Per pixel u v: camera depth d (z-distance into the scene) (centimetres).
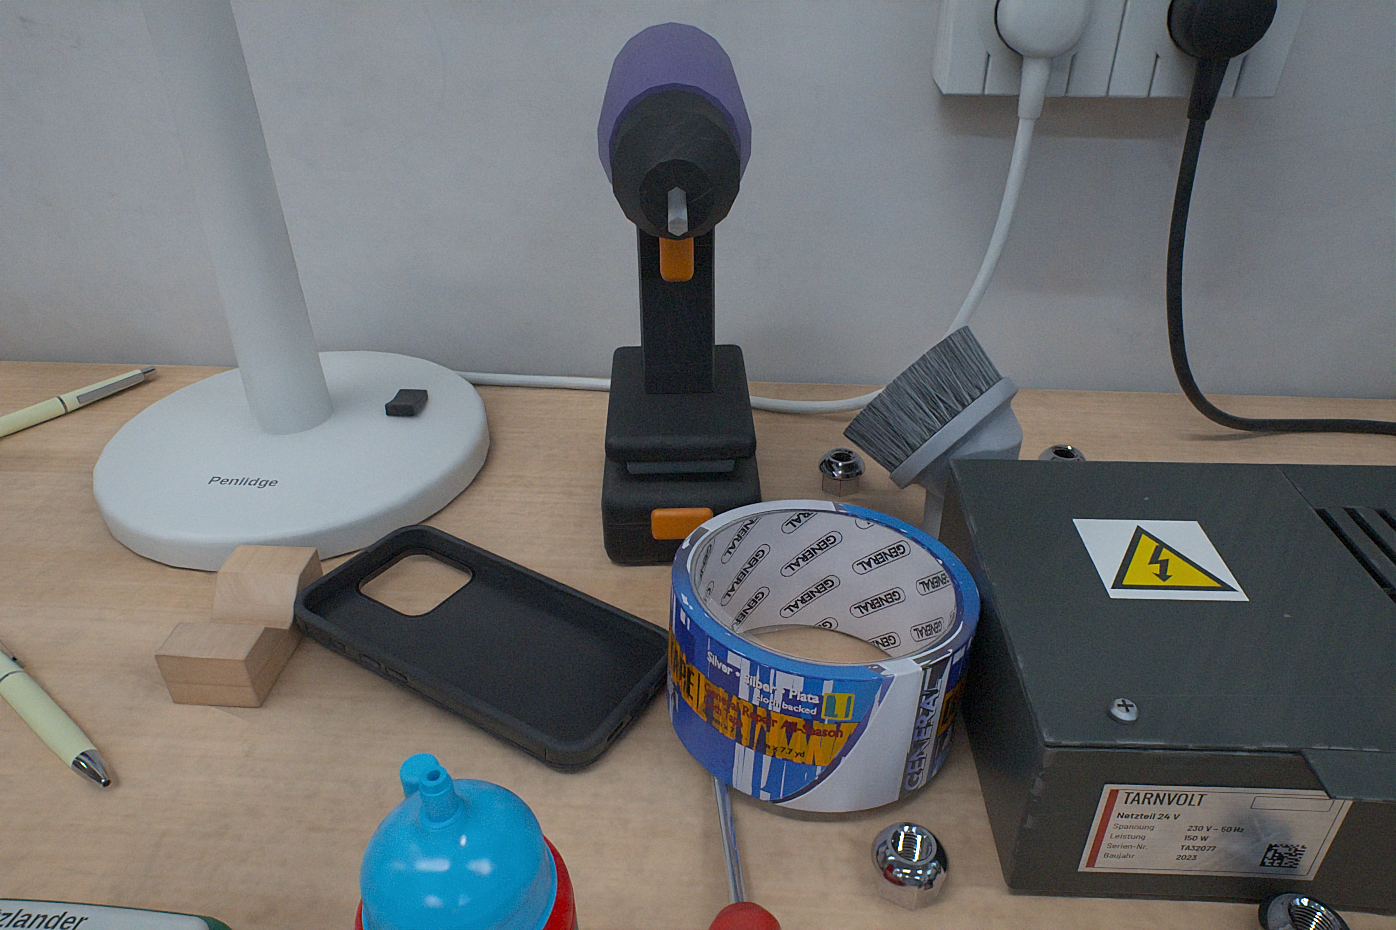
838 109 53.3
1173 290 49.6
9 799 35.2
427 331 62.2
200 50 41.4
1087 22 43.8
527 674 39.3
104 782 35.0
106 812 34.6
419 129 55.5
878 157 54.5
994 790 32.8
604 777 35.7
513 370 63.3
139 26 53.6
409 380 57.2
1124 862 30.3
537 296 60.4
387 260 59.9
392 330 62.4
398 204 57.9
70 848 33.4
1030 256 56.9
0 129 57.3
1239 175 53.6
